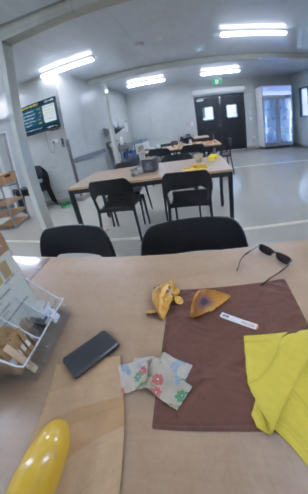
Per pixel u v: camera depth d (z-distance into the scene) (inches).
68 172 150.03
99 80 172.08
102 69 152.69
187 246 36.25
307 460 8.01
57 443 8.15
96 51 113.43
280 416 9.20
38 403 11.00
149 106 287.68
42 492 7.45
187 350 15.24
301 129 260.07
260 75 254.96
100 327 18.28
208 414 9.87
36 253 85.85
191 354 14.80
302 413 9.14
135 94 282.79
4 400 11.39
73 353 14.29
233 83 269.15
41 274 27.37
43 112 131.51
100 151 194.52
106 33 92.36
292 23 95.03
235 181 152.48
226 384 11.71
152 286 23.83
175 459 8.37
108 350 15.06
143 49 127.00
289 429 8.73
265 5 77.15
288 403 9.66
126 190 78.31
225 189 138.46
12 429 10.18
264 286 21.05
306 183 126.92
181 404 10.67
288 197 110.34
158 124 295.81
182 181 72.23
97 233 37.37
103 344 15.66
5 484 8.85
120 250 83.17
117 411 10.33
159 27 97.12
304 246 26.25
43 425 9.97
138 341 16.58
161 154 158.96
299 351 12.10
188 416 9.89
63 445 8.26
